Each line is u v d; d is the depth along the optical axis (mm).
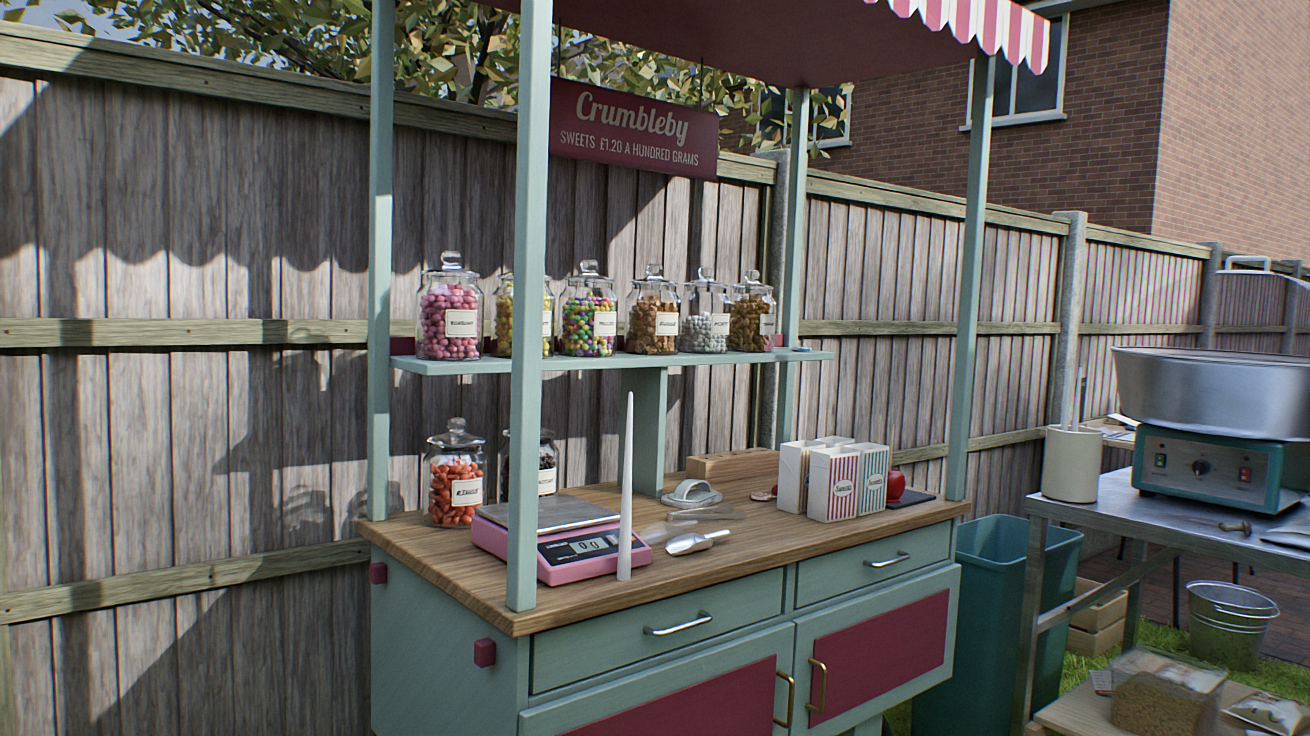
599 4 1608
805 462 1719
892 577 1755
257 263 1599
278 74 1555
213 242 1547
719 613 1415
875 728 1782
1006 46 1661
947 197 3051
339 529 1752
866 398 2912
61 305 1401
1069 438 1856
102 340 1421
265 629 1676
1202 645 3012
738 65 2007
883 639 1706
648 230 2210
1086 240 3923
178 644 1570
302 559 1680
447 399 1887
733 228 2413
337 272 1696
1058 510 1858
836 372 2790
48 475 1410
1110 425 3731
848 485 1681
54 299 1393
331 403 1719
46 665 1439
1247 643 2923
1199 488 1847
